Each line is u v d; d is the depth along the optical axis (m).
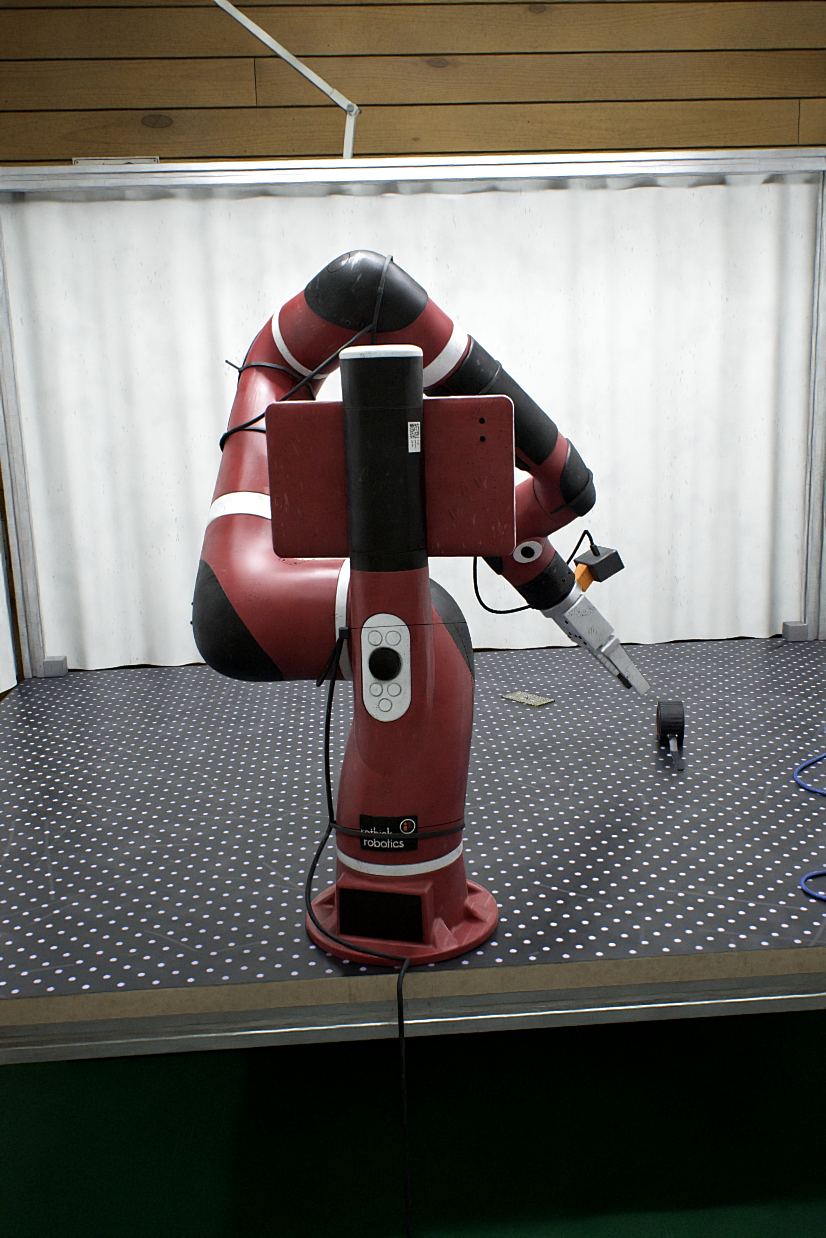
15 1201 1.521
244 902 1.308
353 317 1.360
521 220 2.270
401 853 1.169
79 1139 1.641
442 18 2.814
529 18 2.830
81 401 2.283
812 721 1.890
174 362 2.276
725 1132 1.610
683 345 2.341
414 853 1.171
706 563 2.433
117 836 1.510
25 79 2.768
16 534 2.271
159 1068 1.803
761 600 2.449
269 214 2.226
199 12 2.768
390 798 1.162
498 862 1.391
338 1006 1.157
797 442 2.395
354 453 1.122
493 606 2.434
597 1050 1.812
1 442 2.229
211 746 1.865
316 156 2.862
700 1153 1.569
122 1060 1.828
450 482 1.160
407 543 1.134
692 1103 1.675
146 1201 1.513
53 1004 1.125
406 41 2.819
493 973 1.150
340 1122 1.659
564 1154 1.576
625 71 2.874
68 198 2.203
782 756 1.729
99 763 1.800
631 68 2.874
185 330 2.262
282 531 1.200
